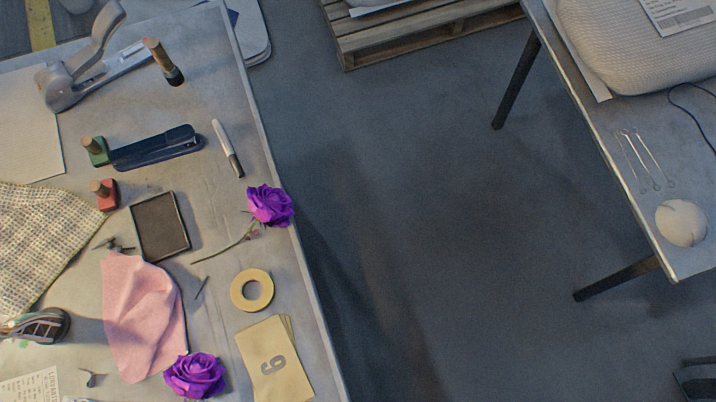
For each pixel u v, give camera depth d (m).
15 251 1.000
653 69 1.258
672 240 1.227
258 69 2.199
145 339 0.954
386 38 2.070
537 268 1.905
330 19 2.104
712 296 1.861
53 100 1.082
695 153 1.302
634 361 1.795
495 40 2.222
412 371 1.799
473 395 1.770
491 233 1.951
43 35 2.274
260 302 0.966
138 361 0.945
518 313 1.855
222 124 1.107
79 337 0.970
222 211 1.044
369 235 1.957
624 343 1.815
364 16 2.105
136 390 0.938
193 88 1.136
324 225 1.973
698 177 1.282
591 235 1.941
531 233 1.948
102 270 1.005
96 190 0.999
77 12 2.298
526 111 2.111
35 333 0.904
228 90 1.133
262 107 2.140
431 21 2.091
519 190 2.003
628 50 1.265
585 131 2.077
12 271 0.981
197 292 0.993
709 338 1.815
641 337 1.820
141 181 1.068
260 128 1.102
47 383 0.944
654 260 1.325
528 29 2.236
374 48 2.201
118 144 1.096
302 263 1.007
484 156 2.051
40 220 1.022
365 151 2.068
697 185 1.275
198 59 1.160
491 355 1.811
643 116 1.338
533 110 2.112
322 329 0.966
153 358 0.953
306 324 0.970
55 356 0.960
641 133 1.323
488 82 2.157
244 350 0.948
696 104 1.346
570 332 1.830
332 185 2.025
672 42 1.262
